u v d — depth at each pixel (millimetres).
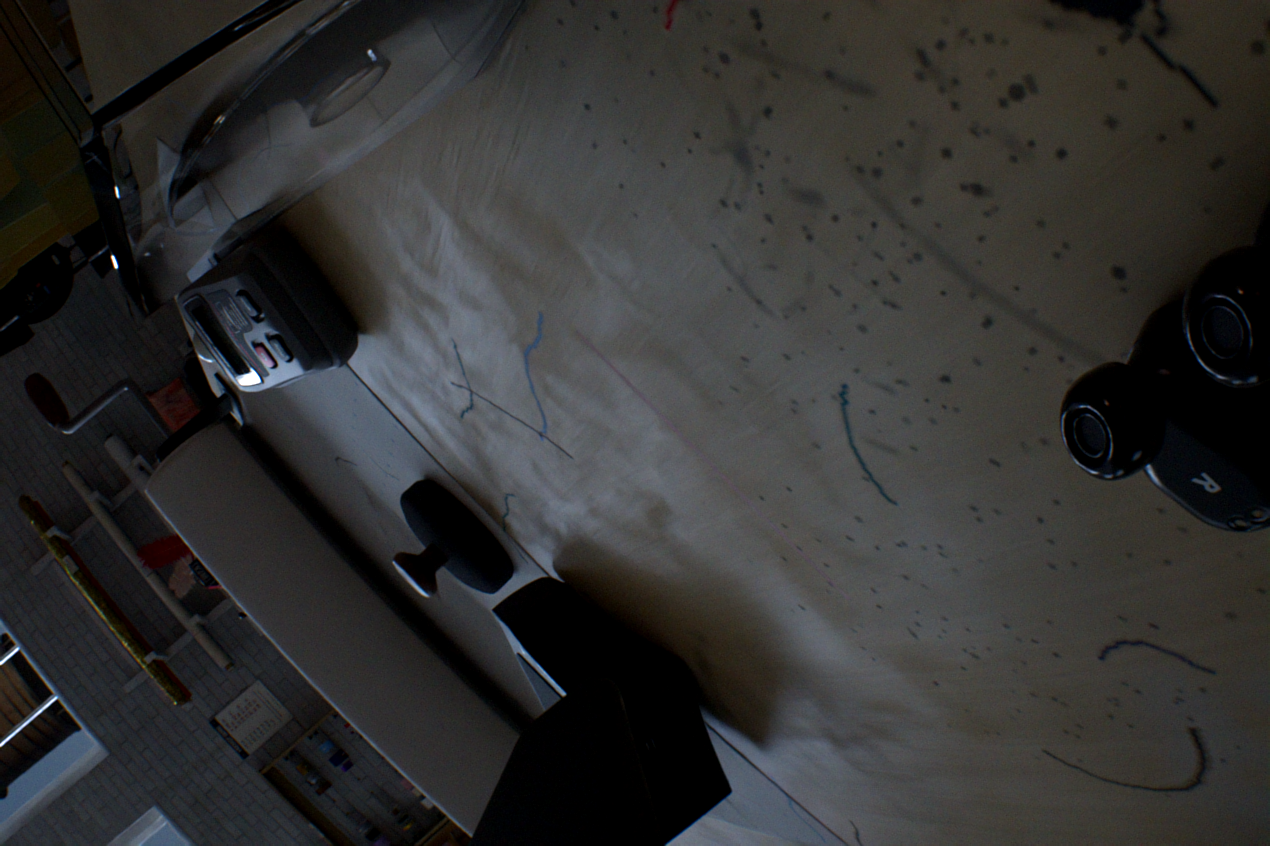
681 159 151
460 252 236
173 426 5110
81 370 5487
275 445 785
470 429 324
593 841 68
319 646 708
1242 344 68
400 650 723
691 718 332
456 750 692
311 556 739
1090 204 99
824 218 135
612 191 170
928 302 129
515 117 178
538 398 259
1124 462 85
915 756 235
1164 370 89
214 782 4647
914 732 225
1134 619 134
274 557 726
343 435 510
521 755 84
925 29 103
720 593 256
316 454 637
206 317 403
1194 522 113
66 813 4301
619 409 226
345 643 710
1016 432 131
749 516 212
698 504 228
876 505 171
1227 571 112
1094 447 89
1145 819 167
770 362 168
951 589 170
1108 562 131
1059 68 92
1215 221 87
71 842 4226
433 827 4736
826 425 167
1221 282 69
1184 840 159
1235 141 81
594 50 149
